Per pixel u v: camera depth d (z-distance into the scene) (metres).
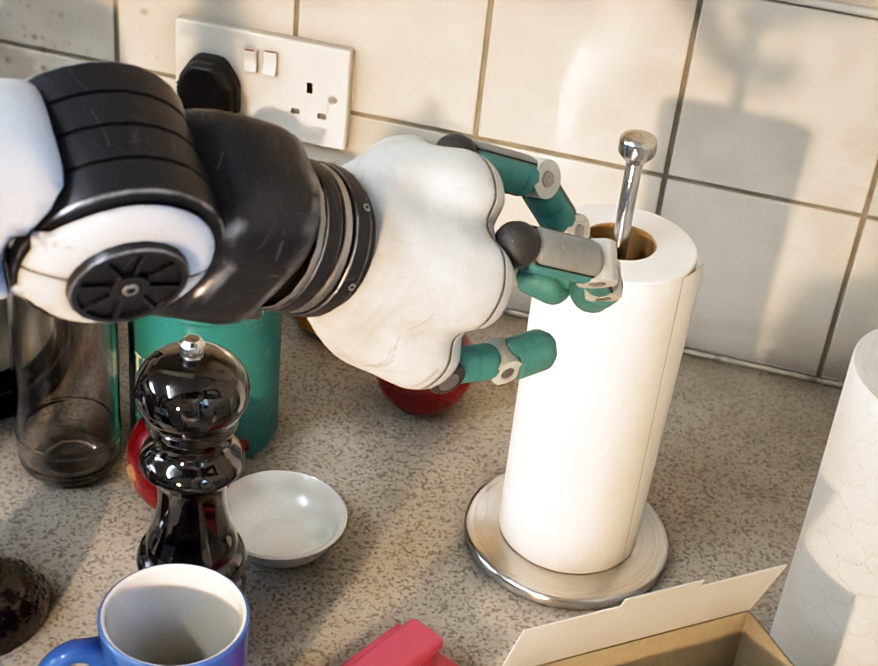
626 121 1.129
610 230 0.904
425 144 0.591
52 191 0.455
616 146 1.142
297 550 0.968
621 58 1.104
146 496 0.964
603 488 0.928
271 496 0.997
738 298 1.182
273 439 1.072
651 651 0.773
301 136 1.196
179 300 0.519
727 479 1.084
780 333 1.189
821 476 0.845
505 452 1.085
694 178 1.138
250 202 0.502
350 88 1.169
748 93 1.092
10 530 0.967
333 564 0.969
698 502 1.058
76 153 0.467
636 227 0.899
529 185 0.639
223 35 1.167
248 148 0.512
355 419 1.101
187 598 0.830
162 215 0.469
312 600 0.940
